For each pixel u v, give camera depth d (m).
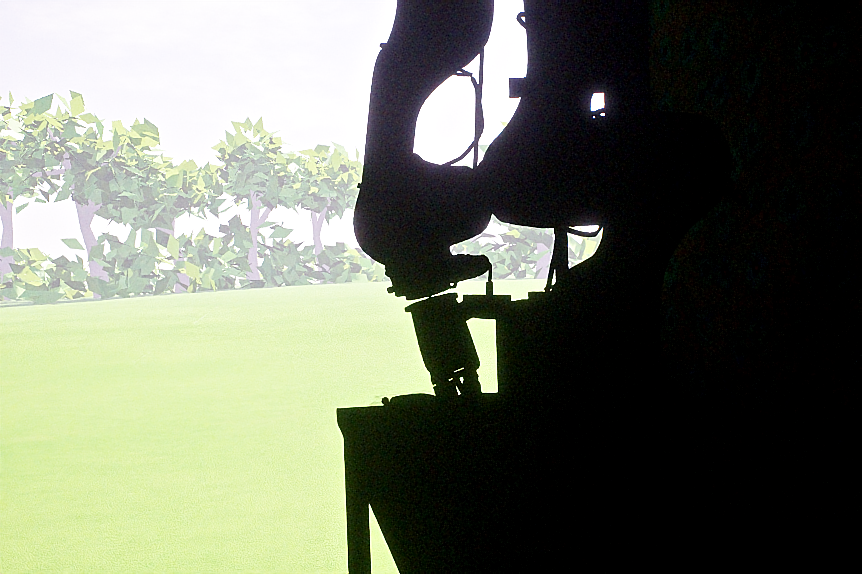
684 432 1.228
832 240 1.118
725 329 1.391
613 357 0.851
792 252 1.205
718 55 1.380
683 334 1.533
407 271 1.136
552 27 0.825
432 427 1.197
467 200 1.057
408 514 0.865
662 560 0.760
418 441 1.229
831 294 1.125
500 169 0.899
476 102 0.997
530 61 0.864
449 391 1.237
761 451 1.091
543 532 0.781
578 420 0.832
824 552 0.787
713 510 0.842
